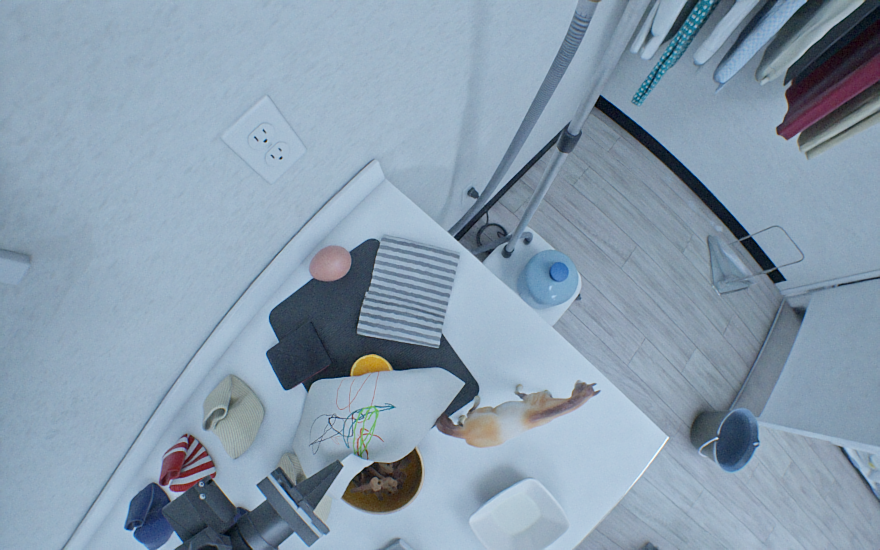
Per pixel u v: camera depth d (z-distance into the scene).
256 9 0.192
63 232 0.164
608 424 0.477
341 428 0.422
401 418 0.420
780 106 0.841
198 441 0.459
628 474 0.457
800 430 0.831
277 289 0.524
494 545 0.402
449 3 0.354
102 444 0.328
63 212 0.157
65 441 0.256
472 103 0.636
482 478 0.460
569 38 0.344
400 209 0.555
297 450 0.450
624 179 1.567
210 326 0.442
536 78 0.783
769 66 0.519
